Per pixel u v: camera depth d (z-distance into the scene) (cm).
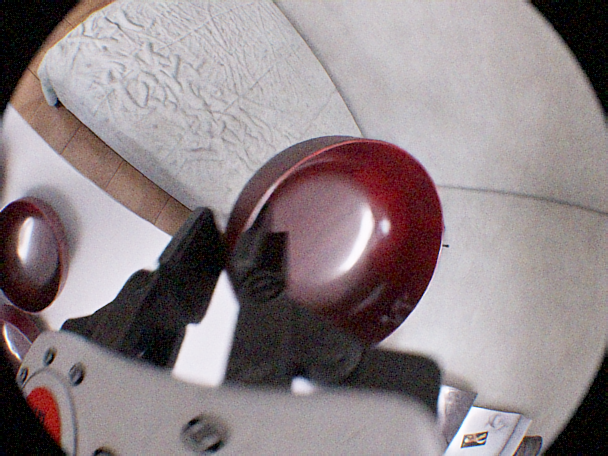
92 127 42.8
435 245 11.8
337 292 15.8
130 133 42.8
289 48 76.7
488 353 76.6
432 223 11.6
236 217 8.2
